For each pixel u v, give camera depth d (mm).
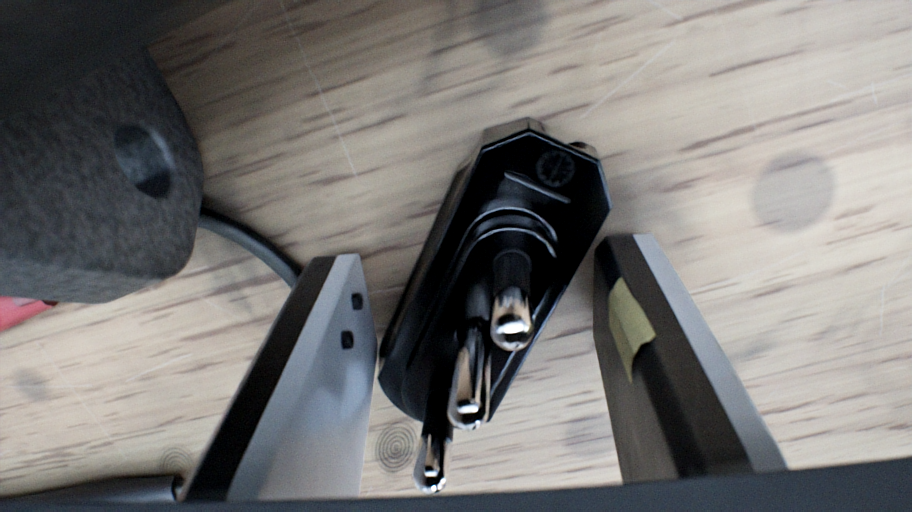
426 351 98
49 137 73
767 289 109
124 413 130
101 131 82
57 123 75
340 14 94
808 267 107
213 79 99
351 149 103
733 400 62
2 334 124
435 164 103
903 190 100
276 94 100
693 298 111
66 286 76
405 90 98
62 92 77
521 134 89
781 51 92
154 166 95
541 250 90
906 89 93
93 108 82
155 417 130
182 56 98
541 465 129
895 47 91
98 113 82
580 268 110
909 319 110
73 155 76
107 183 80
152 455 135
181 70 99
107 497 132
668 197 103
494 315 77
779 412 121
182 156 98
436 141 102
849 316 111
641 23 92
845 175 100
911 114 95
